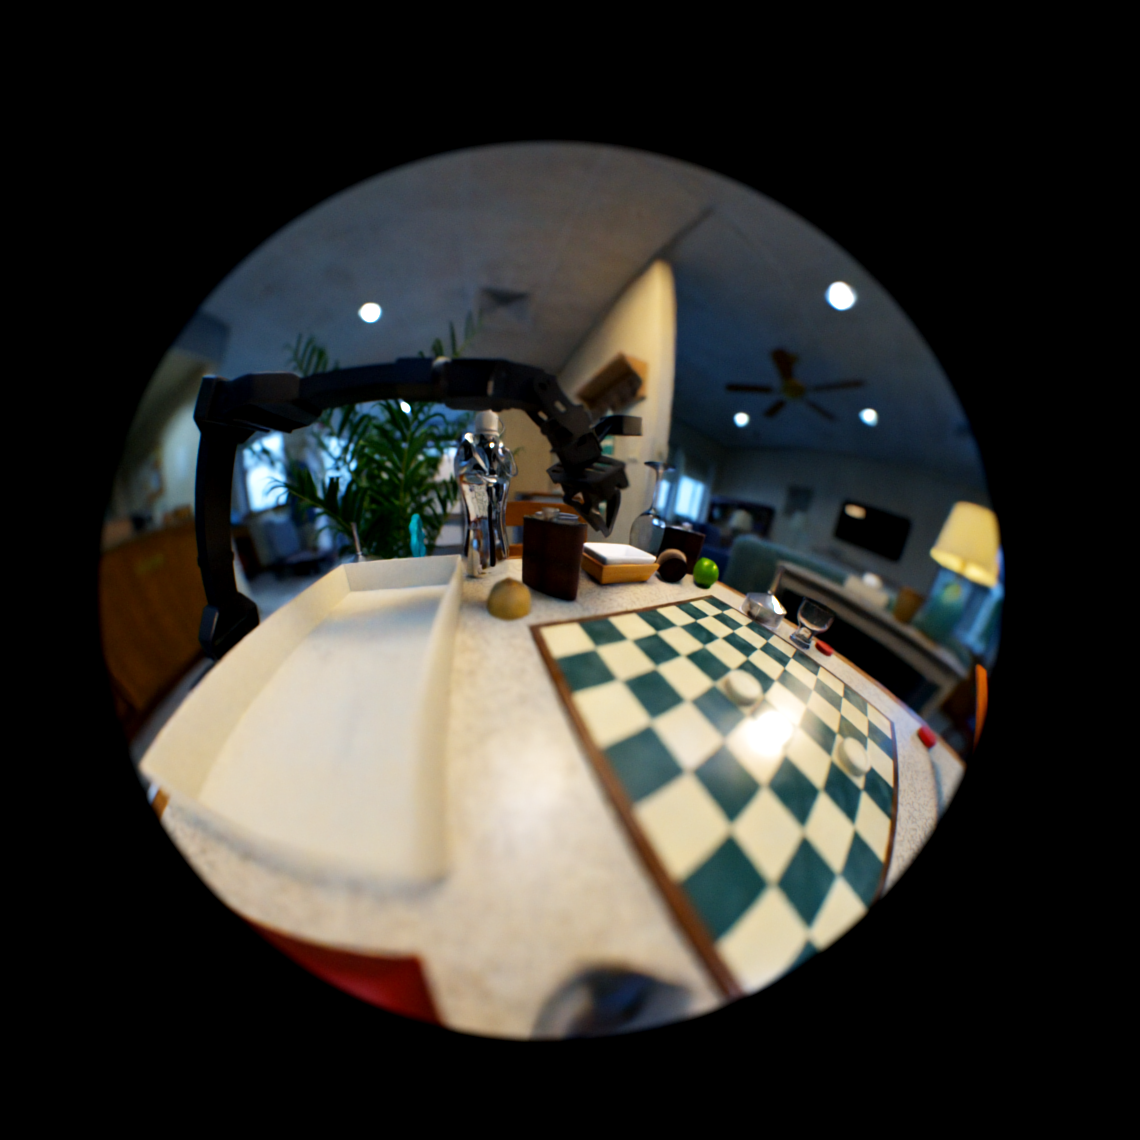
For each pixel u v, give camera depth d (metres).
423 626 0.185
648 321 0.605
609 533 0.295
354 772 0.061
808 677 0.124
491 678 0.145
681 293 0.495
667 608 0.255
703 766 0.080
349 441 0.350
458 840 0.051
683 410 2.345
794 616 0.860
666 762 0.086
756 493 2.812
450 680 0.138
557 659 0.163
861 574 1.115
